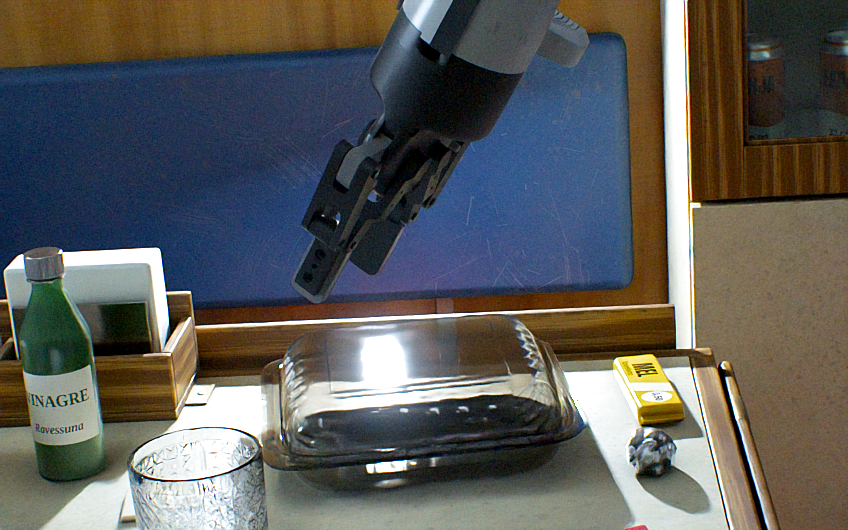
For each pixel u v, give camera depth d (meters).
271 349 1.469
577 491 1.192
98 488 1.254
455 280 1.990
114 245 2.002
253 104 1.938
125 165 1.970
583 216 1.956
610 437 1.276
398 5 0.945
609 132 1.924
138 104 1.946
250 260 1.997
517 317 1.447
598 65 1.900
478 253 1.978
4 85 1.949
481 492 1.202
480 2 0.876
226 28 1.960
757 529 1.120
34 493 1.254
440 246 1.978
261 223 1.982
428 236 1.975
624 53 1.902
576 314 1.443
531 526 1.146
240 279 2.005
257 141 1.952
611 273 1.976
